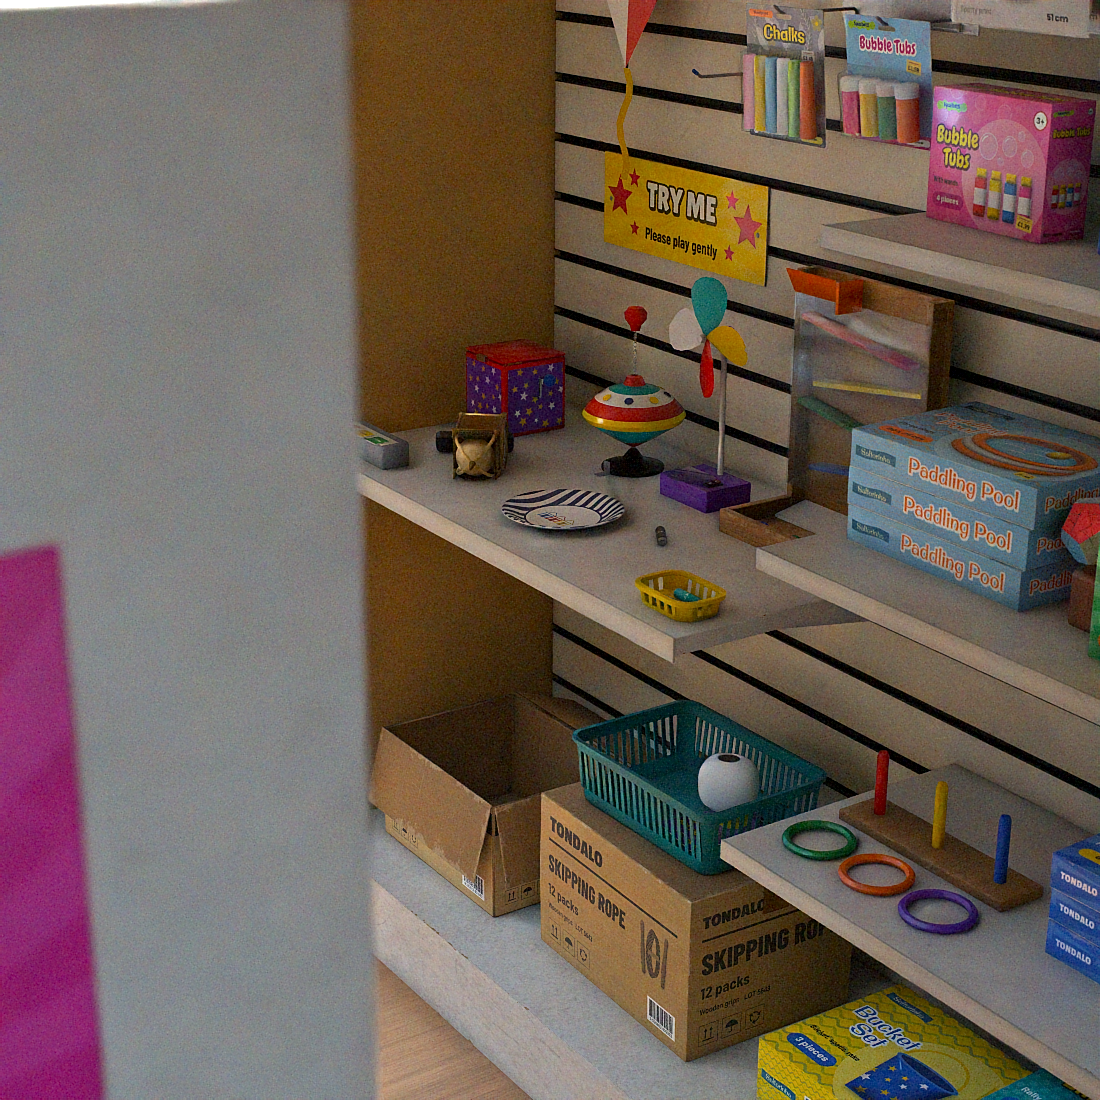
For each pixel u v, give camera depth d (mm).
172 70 554
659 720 3460
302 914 662
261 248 585
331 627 636
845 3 2743
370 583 3448
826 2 2778
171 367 579
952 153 2408
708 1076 2821
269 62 569
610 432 3078
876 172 2757
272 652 626
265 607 620
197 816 628
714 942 2807
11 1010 610
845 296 2731
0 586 568
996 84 2544
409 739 3477
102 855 613
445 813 3262
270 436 604
